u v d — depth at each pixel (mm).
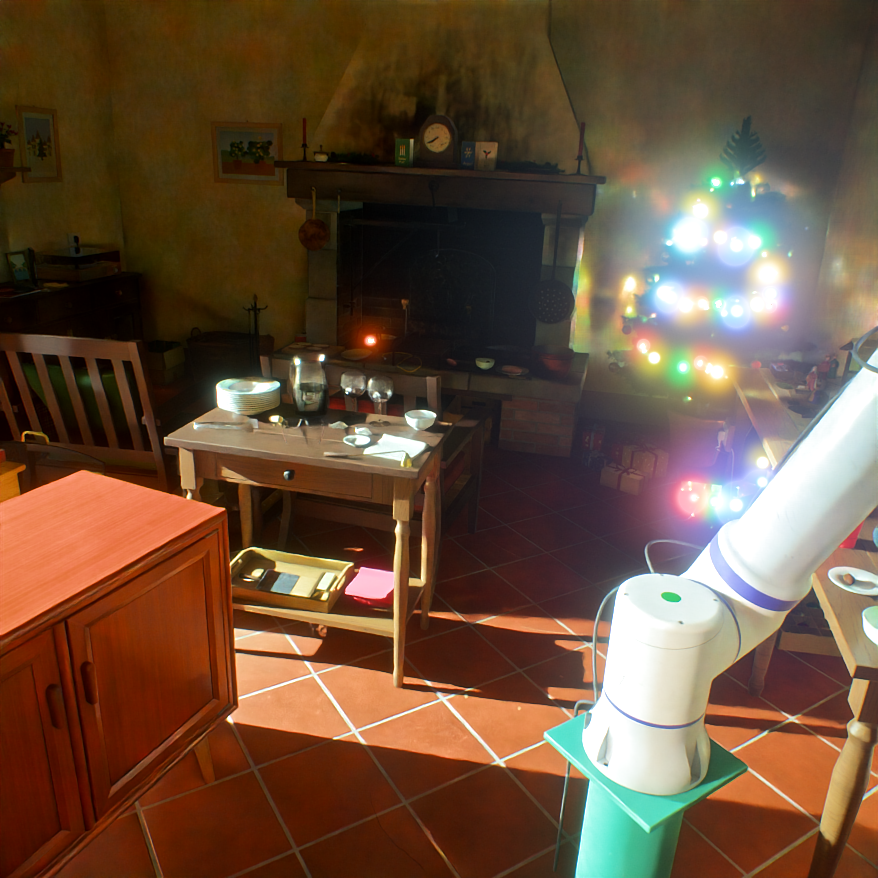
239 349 5193
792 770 2183
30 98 4556
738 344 4035
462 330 4830
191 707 1900
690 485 4073
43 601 1461
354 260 5018
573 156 4263
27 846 1493
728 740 2291
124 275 4954
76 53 4881
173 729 1850
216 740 2198
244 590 2526
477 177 4190
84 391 3042
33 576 1544
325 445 2303
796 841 1947
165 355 5429
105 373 2972
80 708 1552
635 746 1141
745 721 2375
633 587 1157
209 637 1914
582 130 4077
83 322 4606
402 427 2490
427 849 1878
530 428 4480
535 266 4907
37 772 1484
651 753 1133
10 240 4549
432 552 2663
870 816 2031
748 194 3810
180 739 1871
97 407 3127
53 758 1511
